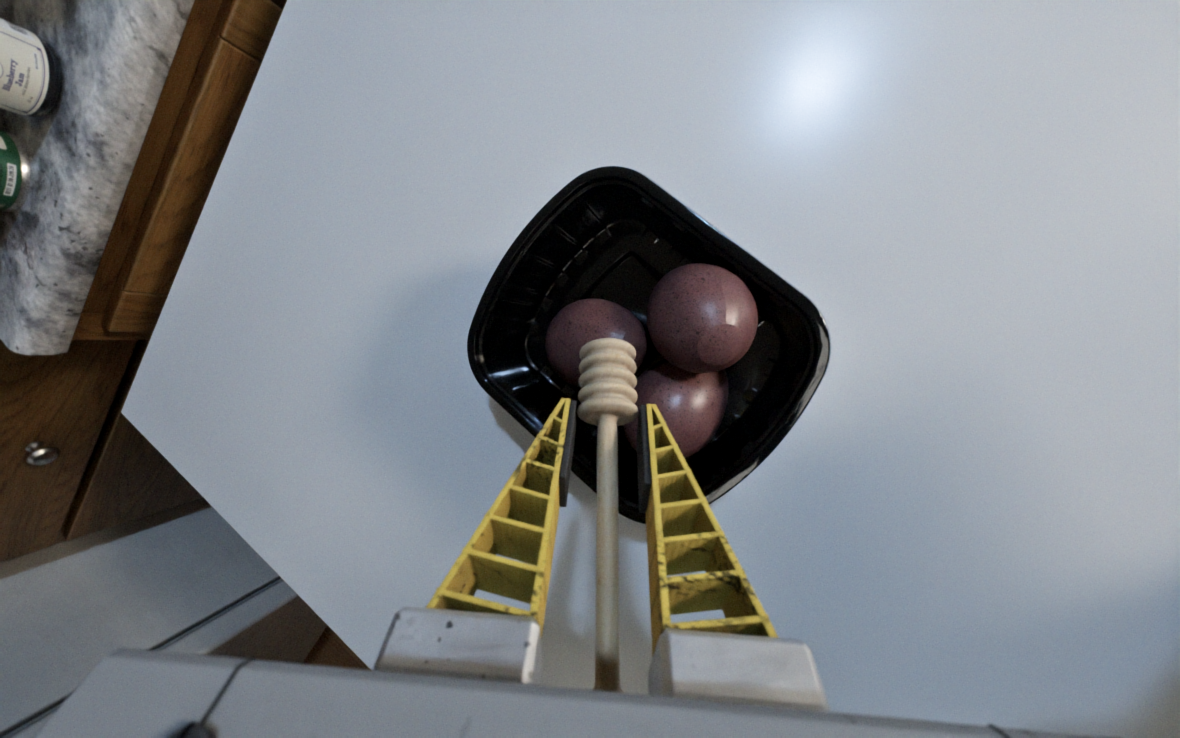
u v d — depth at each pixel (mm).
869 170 258
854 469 274
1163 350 228
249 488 421
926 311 256
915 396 261
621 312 248
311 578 408
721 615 305
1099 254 232
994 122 240
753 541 294
